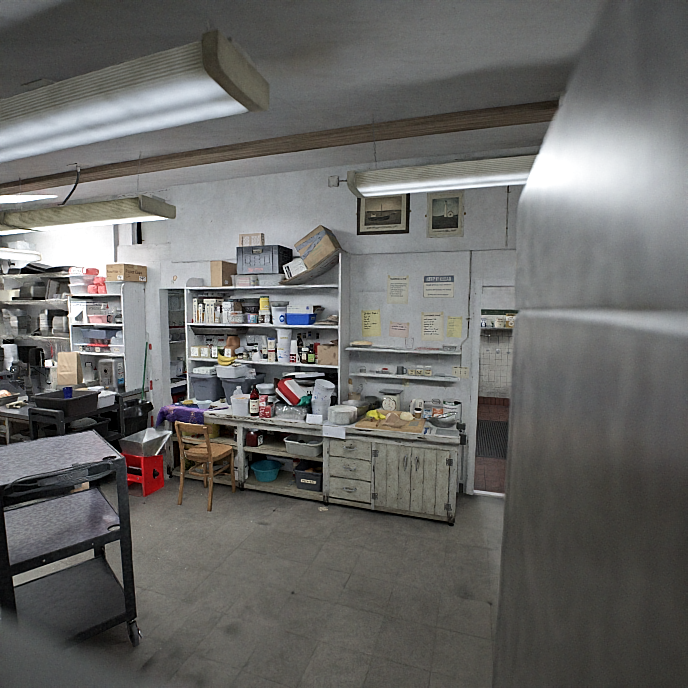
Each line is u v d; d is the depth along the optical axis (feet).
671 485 0.403
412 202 12.548
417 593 8.319
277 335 14.637
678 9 0.403
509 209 11.676
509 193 11.638
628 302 0.543
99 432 13.060
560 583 0.843
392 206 12.729
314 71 4.407
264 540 10.250
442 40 3.788
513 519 1.733
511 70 4.758
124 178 11.927
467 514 11.606
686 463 0.376
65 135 3.698
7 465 6.254
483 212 11.912
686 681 0.346
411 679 6.301
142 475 12.474
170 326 19.960
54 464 6.343
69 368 15.381
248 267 13.388
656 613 0.415
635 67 0.523
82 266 17.436
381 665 6.568
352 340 13.740
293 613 7.741
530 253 1.532
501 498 12.583
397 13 3.202
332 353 13.009
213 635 7.160
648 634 0.429
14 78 3.797
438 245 12.411
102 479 13.737
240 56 2.908
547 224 1.182
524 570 1.347
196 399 14.718
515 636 1.459
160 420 13.586
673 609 0.381
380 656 6.749
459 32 3.627
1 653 0.258
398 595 8.261
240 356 14.319
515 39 3.842
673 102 0.418
